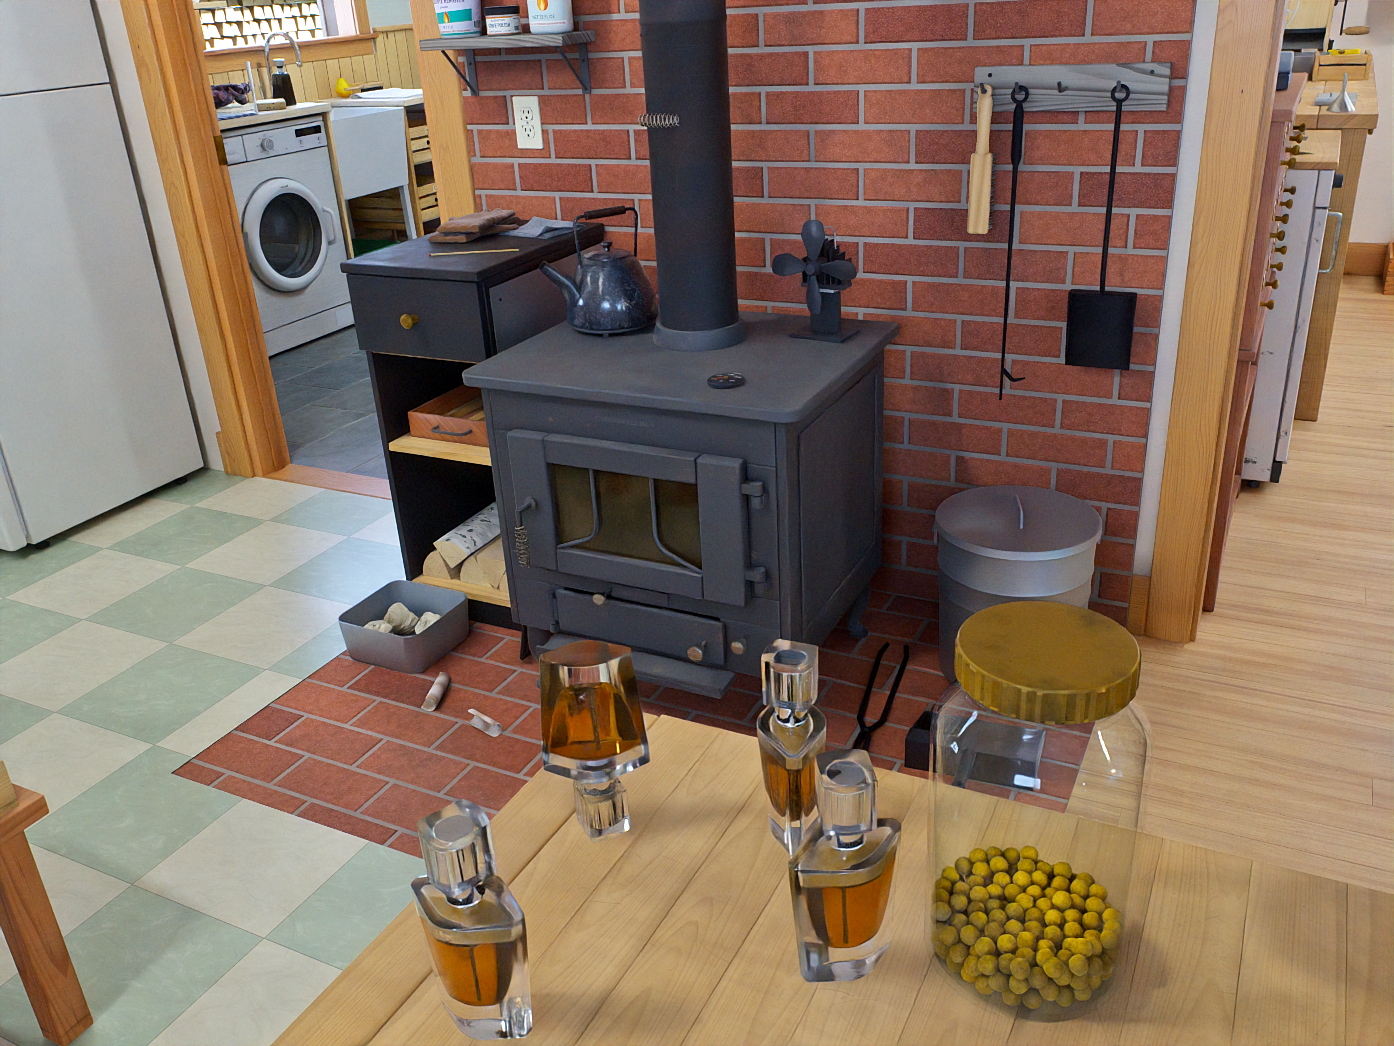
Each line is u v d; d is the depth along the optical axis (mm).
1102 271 2195
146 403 3479
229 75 5257
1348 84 3855
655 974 568
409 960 585
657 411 2050
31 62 3026
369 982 573
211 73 5167
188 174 3309
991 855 591
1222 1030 520
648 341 2310
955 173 2318
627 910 608
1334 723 2220
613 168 2658
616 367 2167
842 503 2261
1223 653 2460
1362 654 2427
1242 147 2086
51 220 3135
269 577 3040
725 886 620
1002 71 2187
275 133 4733
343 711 2451
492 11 2513
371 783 2221
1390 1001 529
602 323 2332
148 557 3194
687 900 612
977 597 2272
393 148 5422
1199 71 2085
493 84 2713
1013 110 2205
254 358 3566
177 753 2346
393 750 2314
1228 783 2079
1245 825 1978
